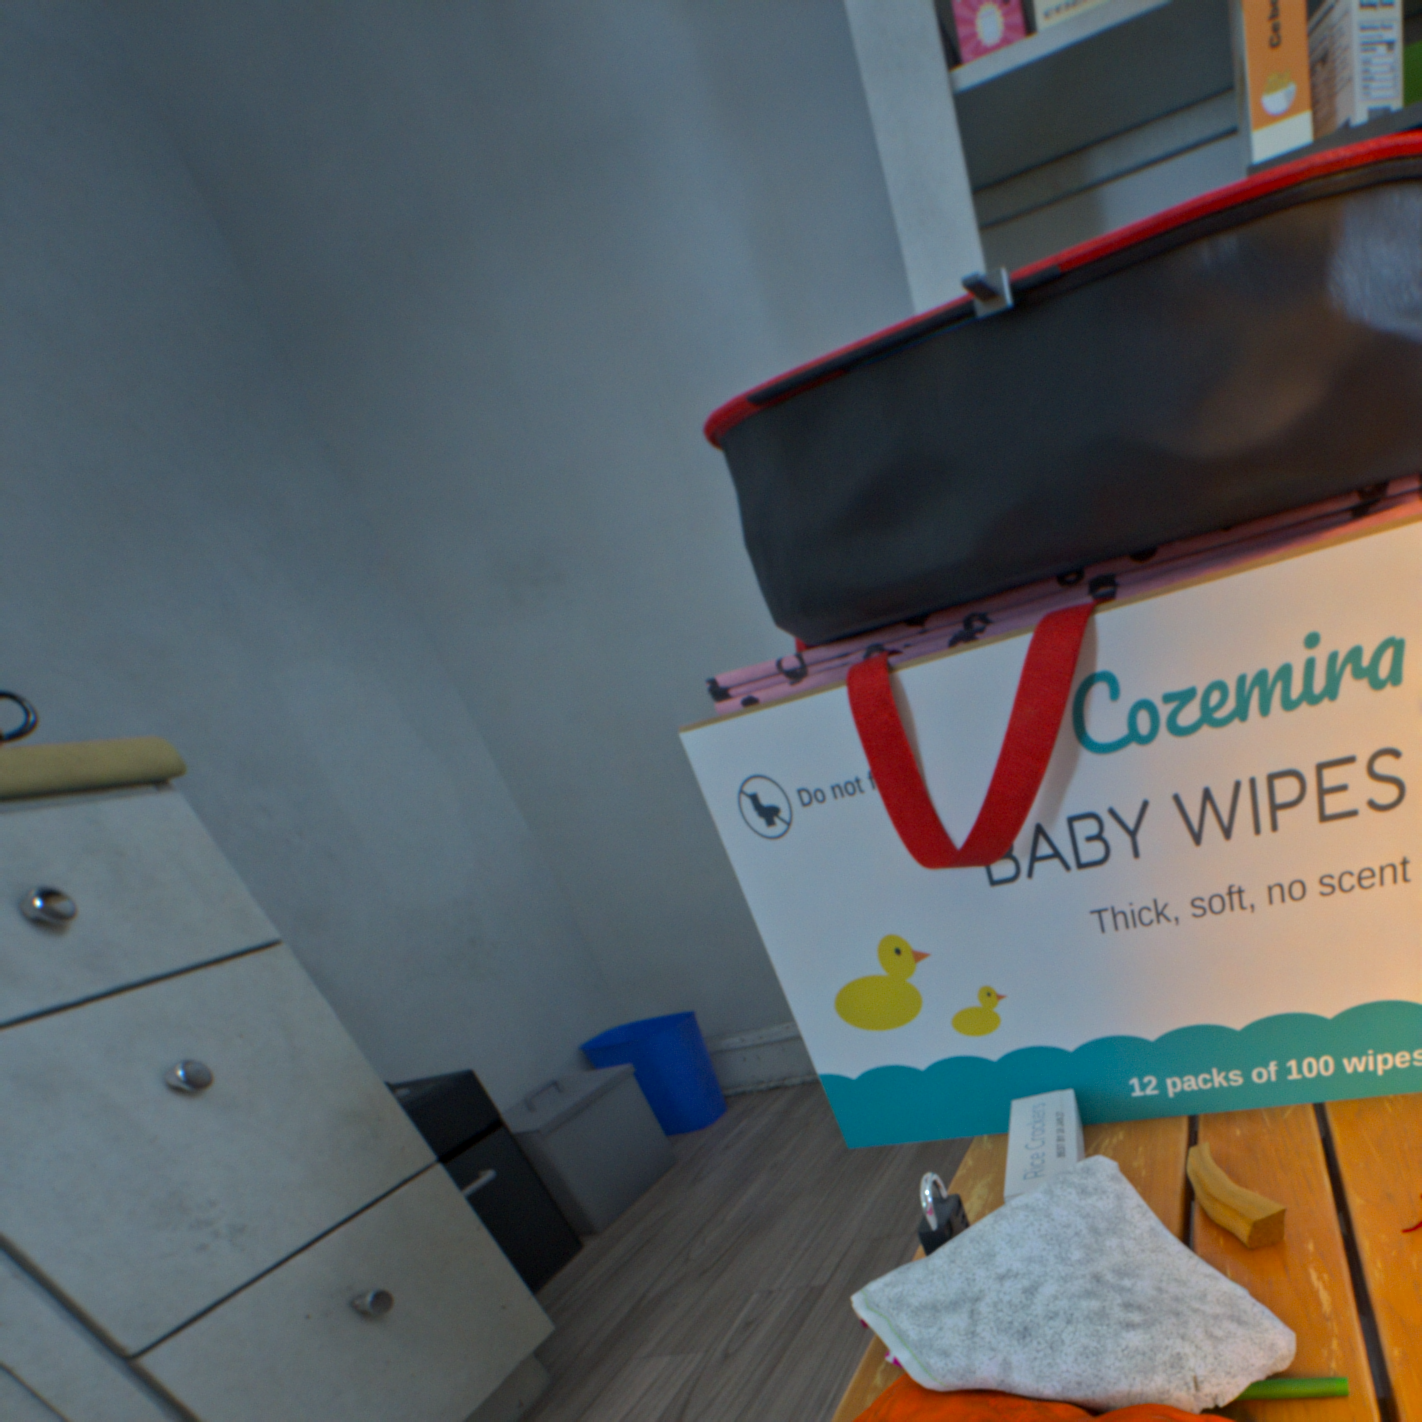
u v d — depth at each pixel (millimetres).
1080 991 583
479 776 2052
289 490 1696
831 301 1578
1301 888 516
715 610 1867
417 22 1450
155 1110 883
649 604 1876
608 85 1463
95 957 850
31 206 1358
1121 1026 591
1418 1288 407
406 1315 1110
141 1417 846
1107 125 1381
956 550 449
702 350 1636
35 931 810
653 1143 2066
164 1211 881
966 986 599
